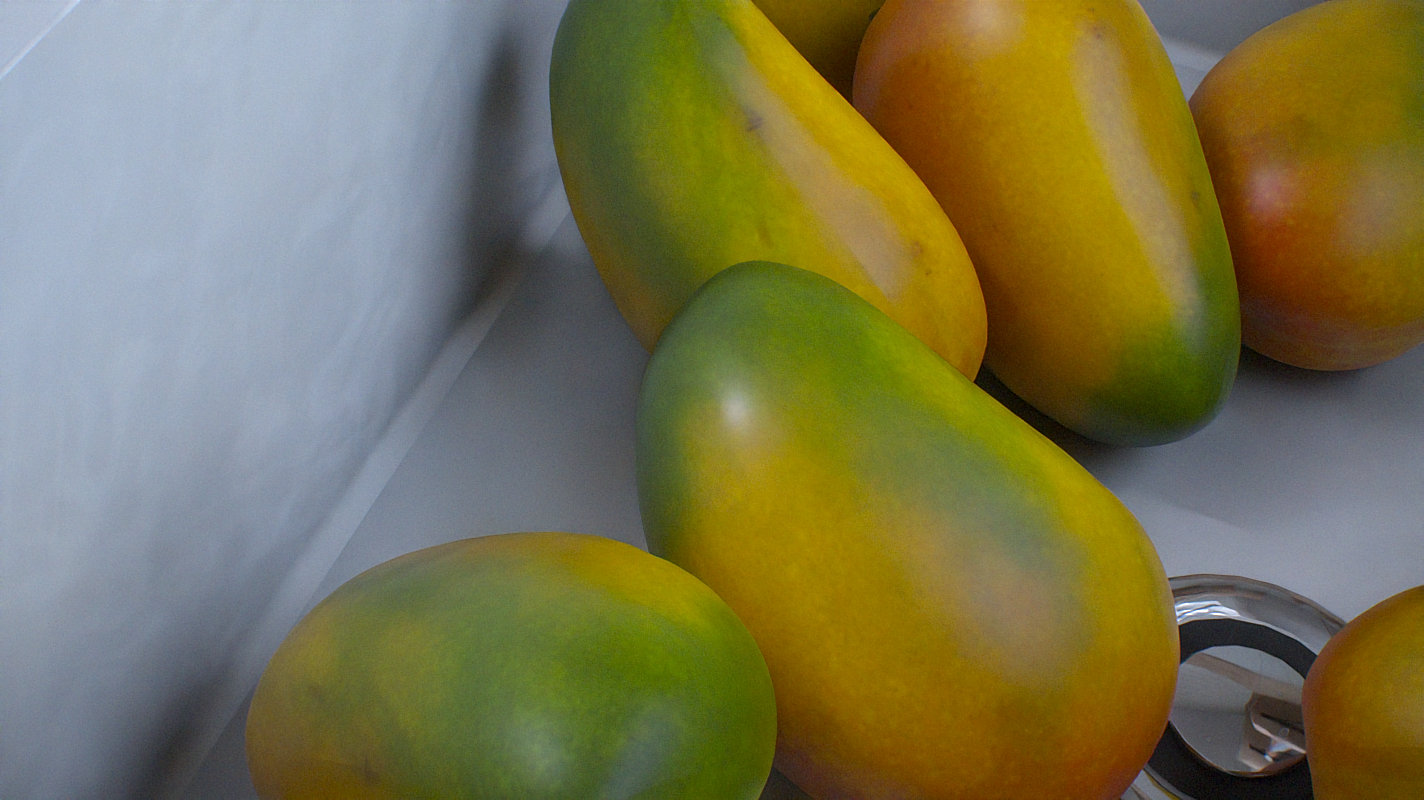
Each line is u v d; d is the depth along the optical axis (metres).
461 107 0.573
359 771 0.420
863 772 0.473
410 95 0.537
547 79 0.630
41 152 0.383
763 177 0.531
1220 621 0.570
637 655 0.399
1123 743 0.478
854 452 0.472
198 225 0.450
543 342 0.625
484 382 0.612
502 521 0.577
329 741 0.429
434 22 0.538
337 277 0.528
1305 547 0.590
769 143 0.532
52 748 0.454
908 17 0.584
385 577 0.454
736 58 0.535
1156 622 0.485
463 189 0.592
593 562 0.430
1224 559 0.585
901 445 0.474
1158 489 0.602
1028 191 0.566
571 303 0.637
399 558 0.470
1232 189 0.599
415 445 0.594
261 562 0.535
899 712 0.465
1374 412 0.629
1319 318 0.595
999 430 0.485
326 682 0.435
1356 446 0.619
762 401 0.477
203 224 0.452
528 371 0.616
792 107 0.537
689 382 0.486
